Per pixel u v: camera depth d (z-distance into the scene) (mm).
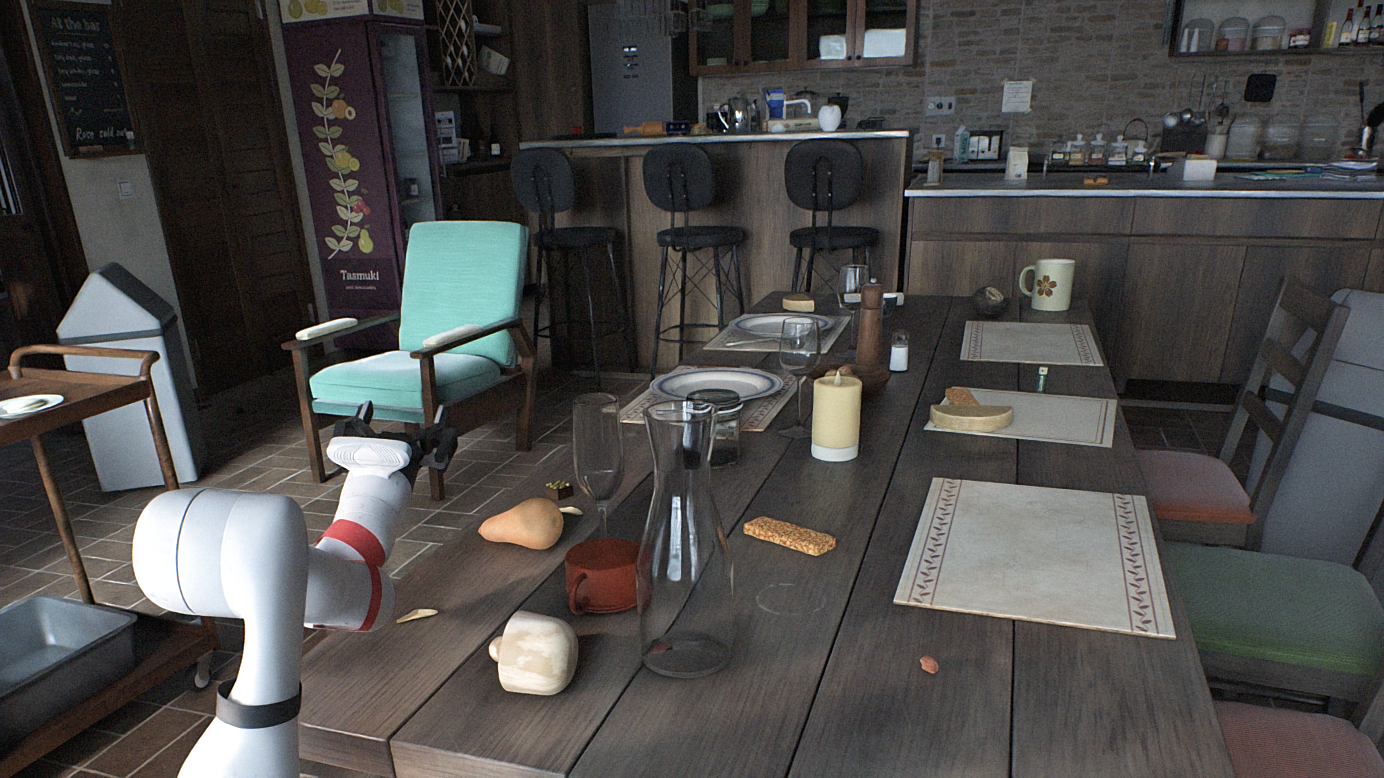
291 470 3983
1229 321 4138
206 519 657
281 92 5347
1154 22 6141
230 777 683
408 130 5765
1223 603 1655
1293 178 4392
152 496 3774
